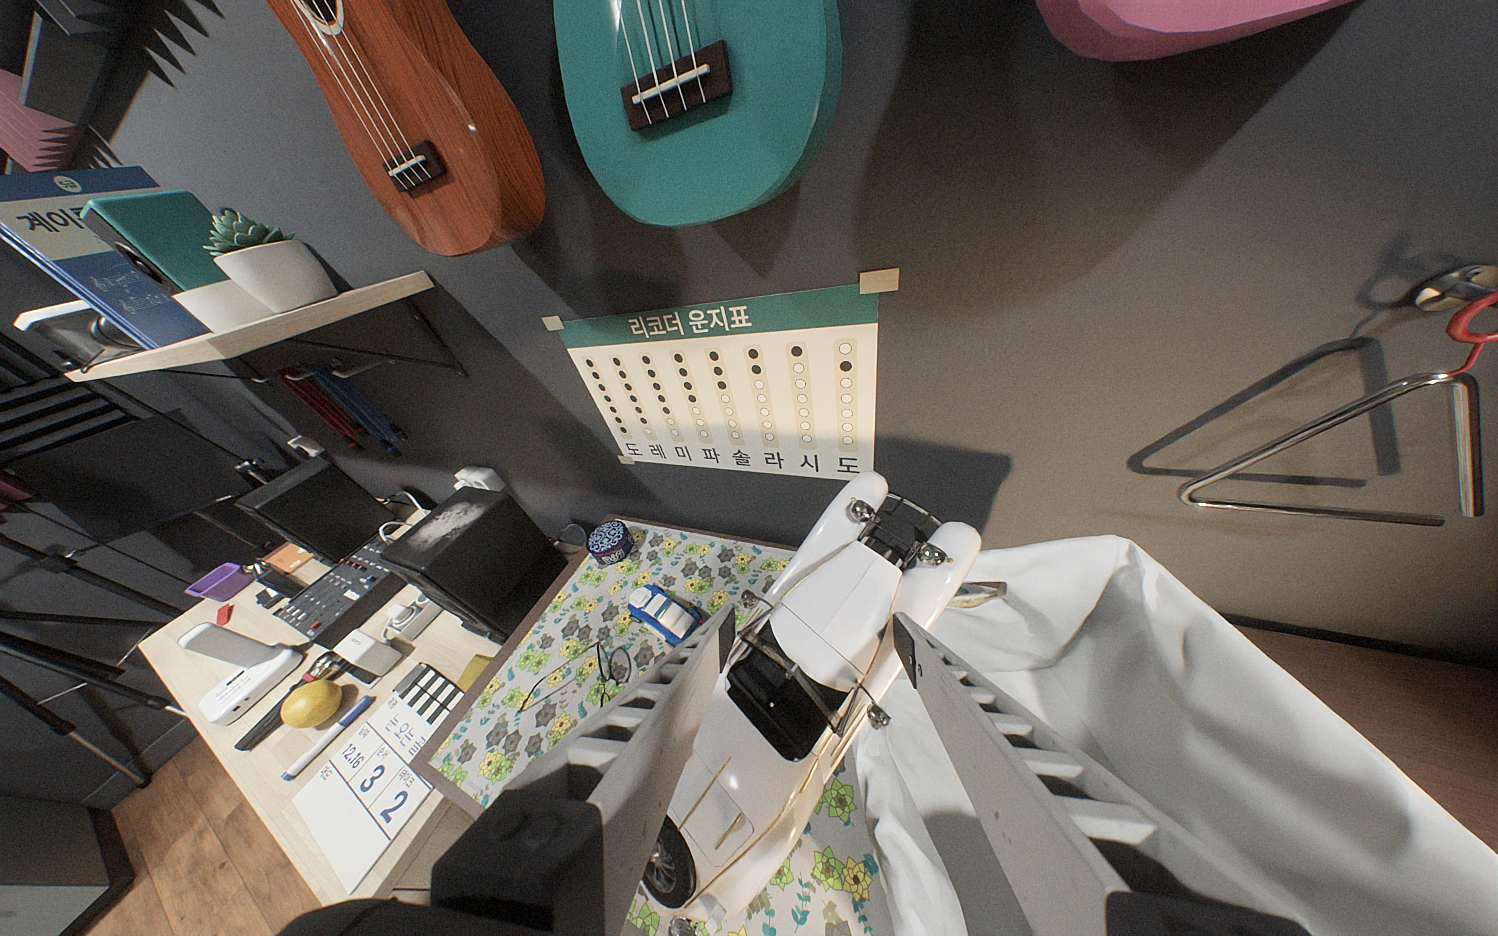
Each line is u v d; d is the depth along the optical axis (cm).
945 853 31.3
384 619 86.3
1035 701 37.3
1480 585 30.7
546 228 40.7
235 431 162.9
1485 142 18.3
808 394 42.3
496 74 32.5
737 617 53.7
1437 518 25.8
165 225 48.2
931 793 34.2
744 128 21.5
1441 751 30.5
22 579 125.2
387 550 62.8
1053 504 40.3
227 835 126.0
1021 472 39.2
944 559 15.1
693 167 23.7
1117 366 29.9
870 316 34.2
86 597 135.5
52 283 122.0
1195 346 27.3
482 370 63.6
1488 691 32.4
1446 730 31.3
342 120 31.3
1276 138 20.4
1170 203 23.3
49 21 42.1
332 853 52.4
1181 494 30.9
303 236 57.3
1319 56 18.4
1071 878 5.1
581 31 21.5
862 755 22.8
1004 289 29.3
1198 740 25.3
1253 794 22.6
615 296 43.3
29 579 126.3
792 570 18.3
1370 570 33.0
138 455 124.5
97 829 131.4
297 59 38.4
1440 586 31.8
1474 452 22.8
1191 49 16.8
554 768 7.0
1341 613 36.5
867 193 28.5
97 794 139.8
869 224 29.7
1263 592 38.1
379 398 86.9
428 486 117.8
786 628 15.0
